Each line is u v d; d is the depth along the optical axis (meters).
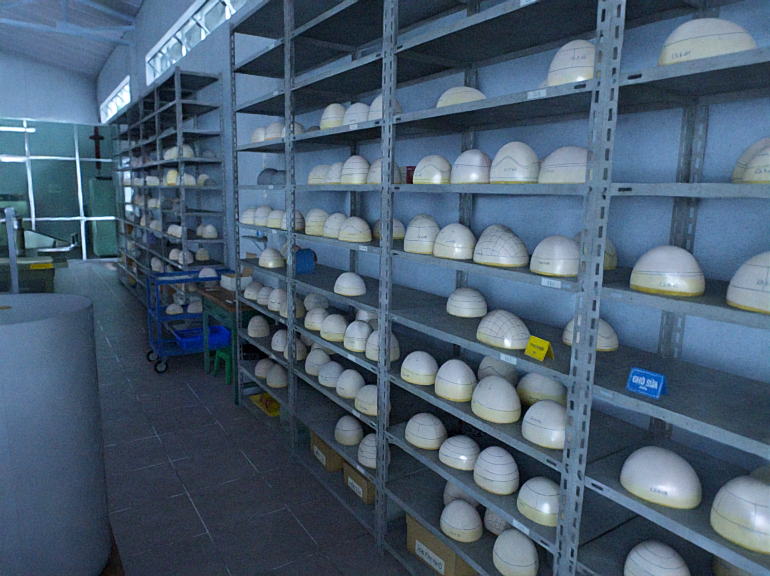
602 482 1.507
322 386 2.984
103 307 7.725
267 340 3.878
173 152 5.725
